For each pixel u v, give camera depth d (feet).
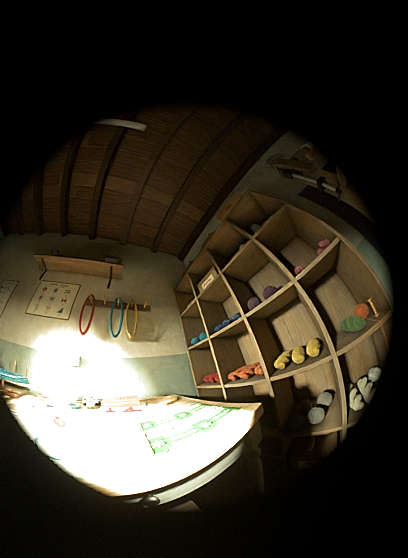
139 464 0.215
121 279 3.641
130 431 0.627
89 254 3.349
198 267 3.666
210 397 2.617
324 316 1.201
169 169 2.494
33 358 0.894
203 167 2.563
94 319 2.443
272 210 1.664
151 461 0.260
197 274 3.943
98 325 2.434
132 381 2.161
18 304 0.928
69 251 2.814
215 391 2.805
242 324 2.170
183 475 0.182
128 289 3.585
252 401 1.993
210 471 0.265
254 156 1.656
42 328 1.365
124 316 3.004
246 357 2.682
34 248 1.654
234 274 2.563
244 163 2.178
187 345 3.328
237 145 1.427
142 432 0.636
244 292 2.514
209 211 4.310
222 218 2.631
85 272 2.832
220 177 2.978
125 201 3.229
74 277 2.579
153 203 3.712
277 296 1.383
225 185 3.330
